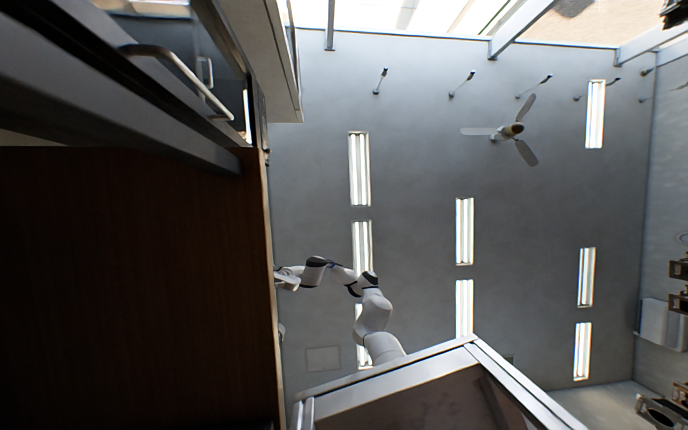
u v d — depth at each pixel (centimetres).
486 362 28.8
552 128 233.1
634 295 264.4
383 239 221.4
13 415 29.1
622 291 261.8
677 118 229.3
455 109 218.9
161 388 31.0
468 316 246.5
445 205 226.2
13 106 9.4
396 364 32.4
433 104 215.8
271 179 203.8
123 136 13.4
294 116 101.0
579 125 236.5
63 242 28.0
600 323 261.9
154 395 31.0
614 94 238.4
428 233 226.6
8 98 8.7
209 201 29.7
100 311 29.2
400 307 229.8
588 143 250.5
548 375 259.4
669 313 232.6
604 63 233.8
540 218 240.5
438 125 218.2
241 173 29.1
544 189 238.1
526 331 250.6
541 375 258.2
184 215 29.5
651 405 110.5
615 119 241.1
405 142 215.7
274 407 33.2
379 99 209.3
